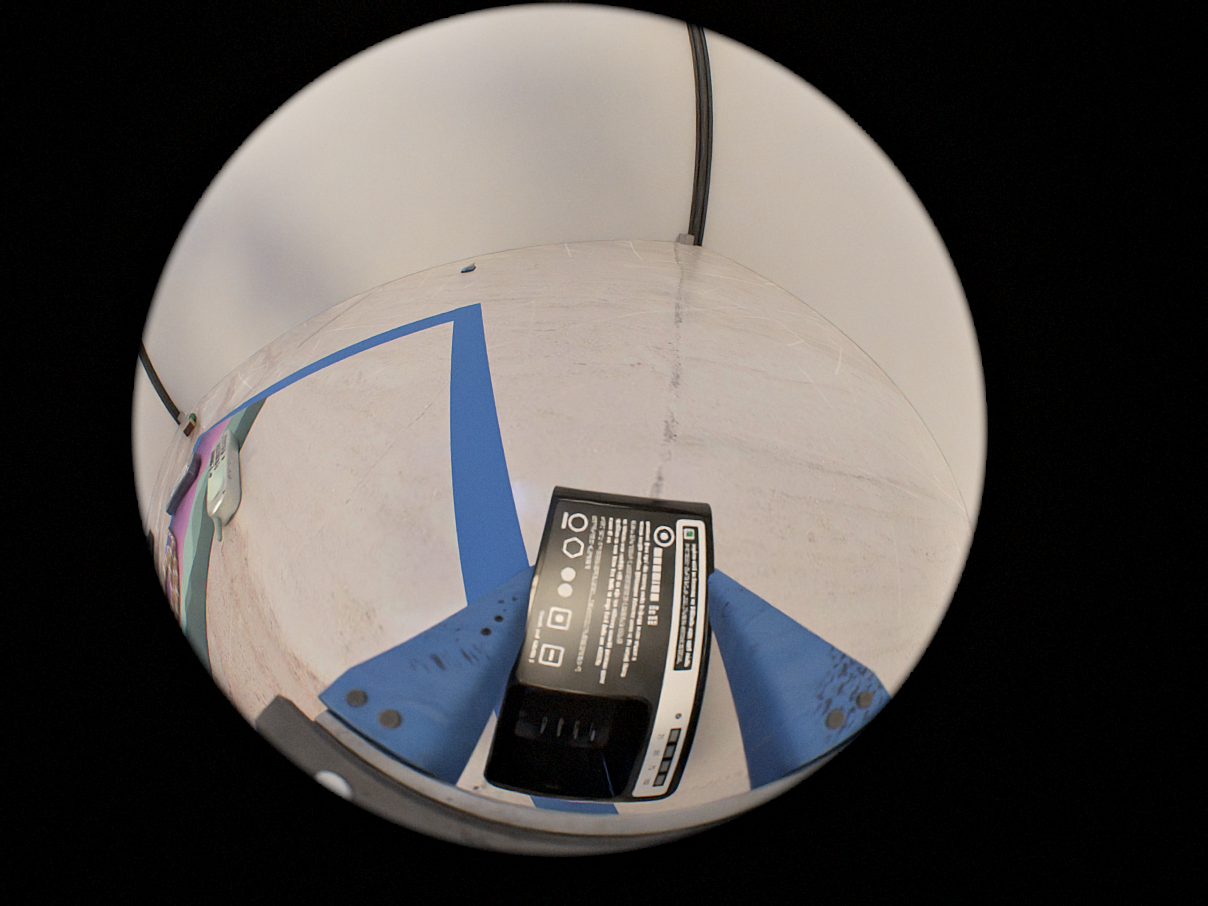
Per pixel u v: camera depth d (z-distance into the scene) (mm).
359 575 106
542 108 257
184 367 212
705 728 55
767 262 385
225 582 74
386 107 158
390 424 176
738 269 423
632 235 519
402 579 108
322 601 93
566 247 468
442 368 214
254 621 67
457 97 197
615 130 314
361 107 131
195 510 104
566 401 181
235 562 89
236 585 78
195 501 111
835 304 275
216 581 70
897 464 119
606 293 298
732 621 51
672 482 139
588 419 170
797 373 199
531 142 315
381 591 103
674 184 427
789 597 88
